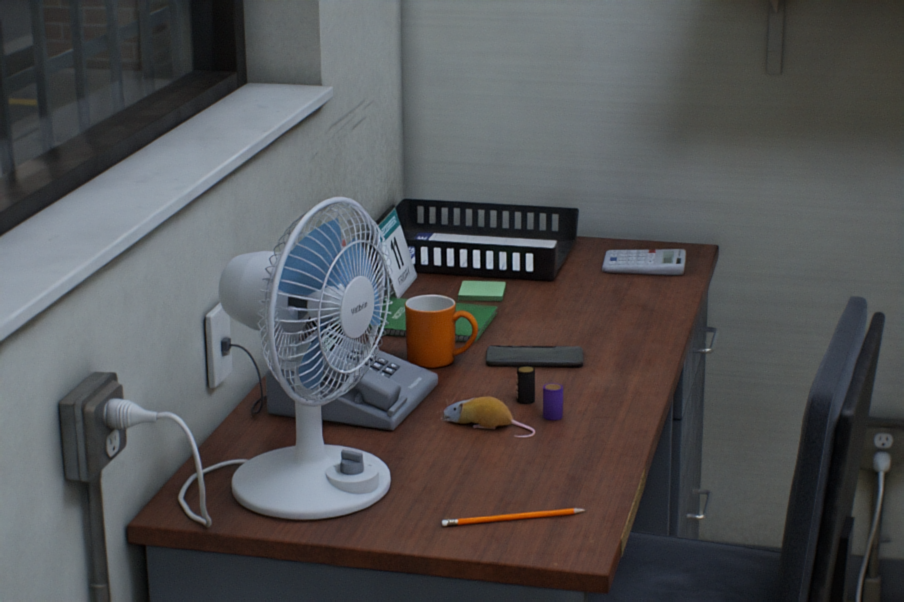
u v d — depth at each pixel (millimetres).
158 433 2361
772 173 3324
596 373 2738
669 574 2710
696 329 3167
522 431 2530
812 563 2331
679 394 3009
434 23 3386
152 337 2319
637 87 3333
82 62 2576
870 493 3484
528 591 2169
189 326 2443
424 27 3393
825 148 3286
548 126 3398
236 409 2618
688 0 3257
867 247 3327
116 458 2232
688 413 3128
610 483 2364
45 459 2037
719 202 3367
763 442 3503
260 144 2615
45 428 2031
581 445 2482
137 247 2251
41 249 2111
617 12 3296
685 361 3010
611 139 3377
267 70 2962
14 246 2123
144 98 2746
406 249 3164
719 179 3352
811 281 3374
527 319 2971
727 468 3539
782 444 3495
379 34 3263
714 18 3257
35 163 2382
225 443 2502
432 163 3479
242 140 2600
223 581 2270
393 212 3141
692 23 3269
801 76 3253
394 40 3365
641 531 3084
